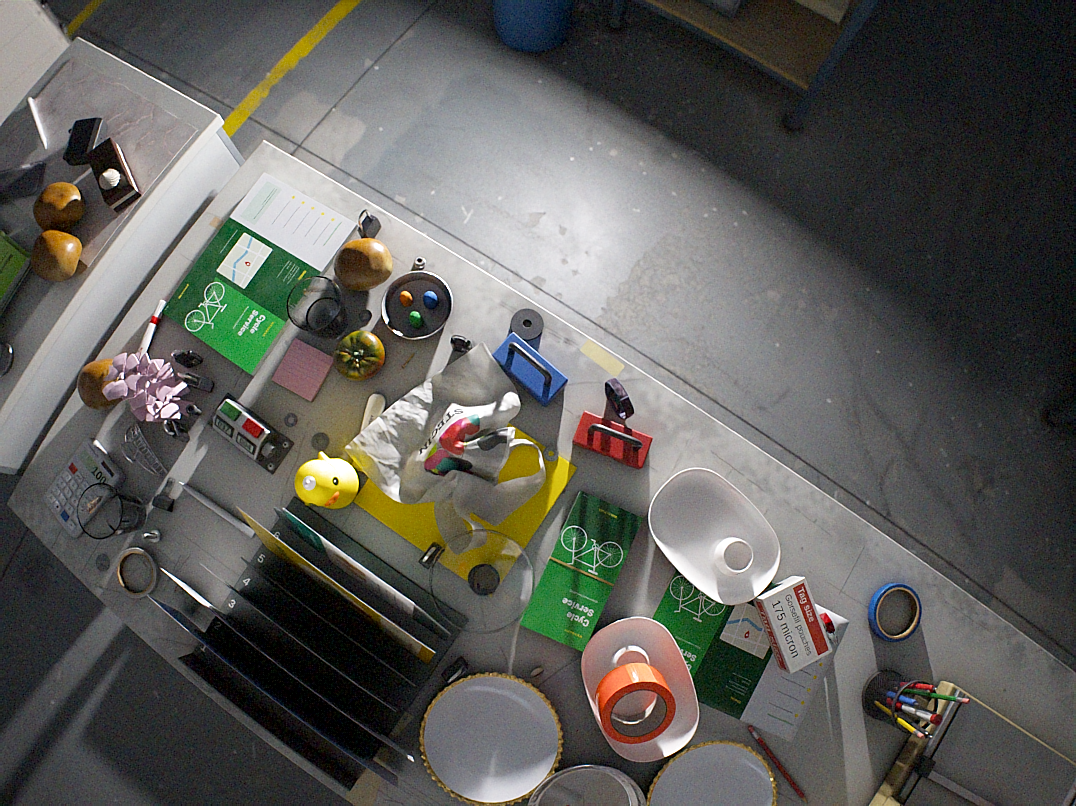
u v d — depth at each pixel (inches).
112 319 40.16
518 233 74.63
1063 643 65.52
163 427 37.93
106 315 39.37
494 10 75.84
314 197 41.11
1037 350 73.22
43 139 37.36
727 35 71.32
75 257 34.49
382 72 79.15
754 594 35.75
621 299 73.22
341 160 76.38
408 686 35.03
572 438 38.22
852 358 72.38
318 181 41.35
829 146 78.17
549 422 38.39
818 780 34.23
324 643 35.40
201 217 40.79
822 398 71.35
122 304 40.32
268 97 78.35
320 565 36.29
